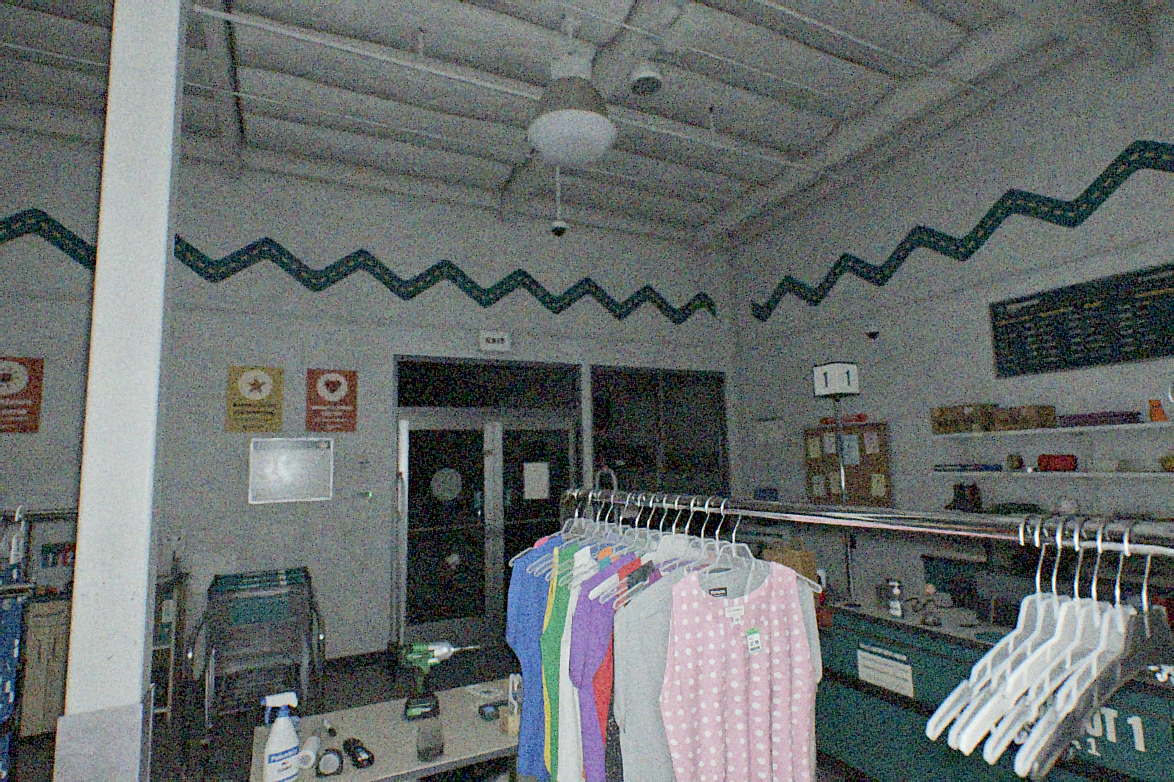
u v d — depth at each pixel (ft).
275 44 13.363
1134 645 2.006
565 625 4.960
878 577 18.829
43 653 12.957
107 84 14.759
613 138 12.635
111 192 4.499
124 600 4.249
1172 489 12.695
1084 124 14.292
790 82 14.279
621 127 17.239
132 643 4.246
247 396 16.854
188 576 15.574
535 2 12.566
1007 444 15.601
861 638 10.245
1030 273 15.235
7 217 14.990
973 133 16.608
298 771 6.016
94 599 4.182
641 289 23.208
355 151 17.560
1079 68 14.416
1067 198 14.559
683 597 3.721
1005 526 2.418
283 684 14.176
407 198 19.550
